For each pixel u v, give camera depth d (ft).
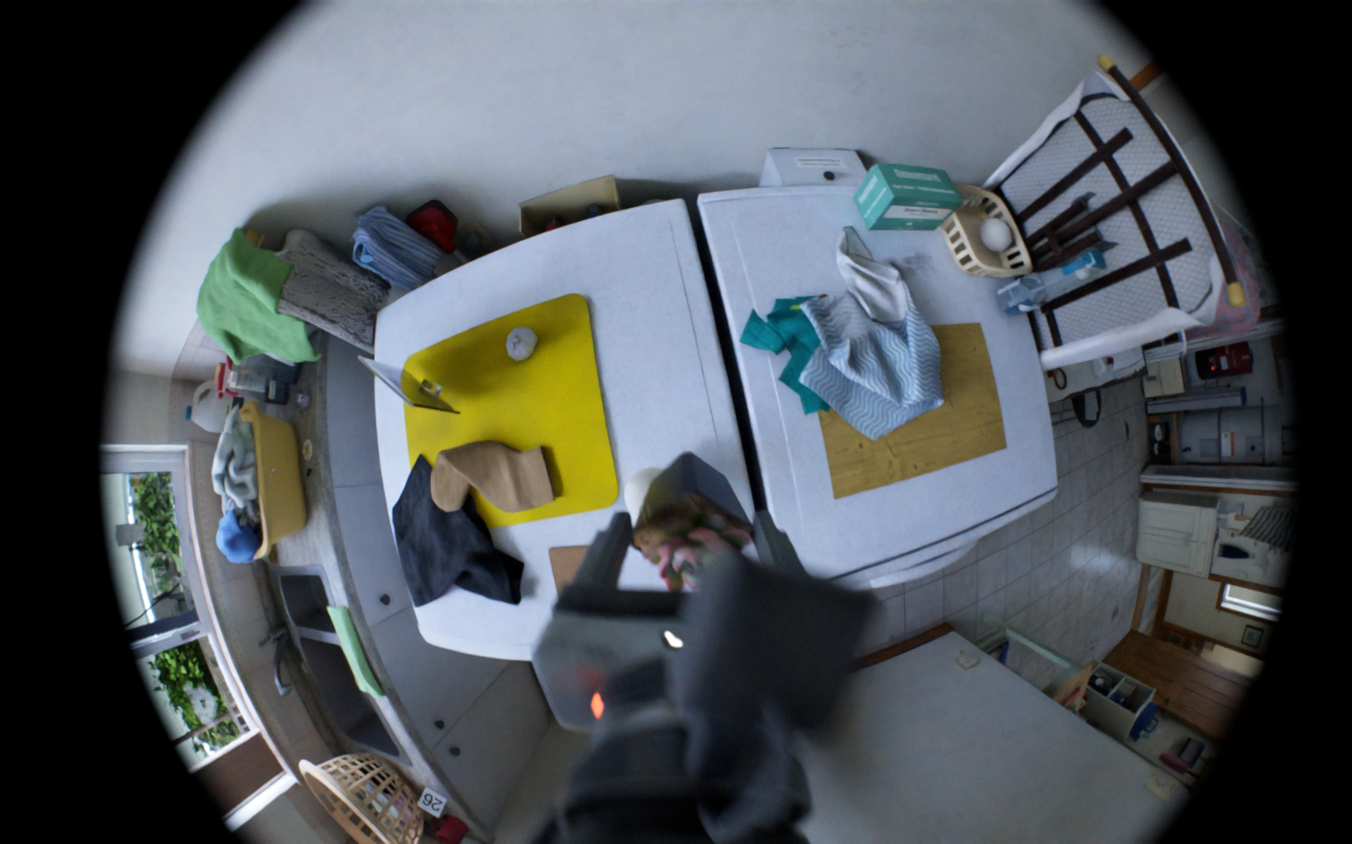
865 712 3.633
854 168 1.776
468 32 0.532
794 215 1.726
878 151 1.781
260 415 1.396
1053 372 2.340
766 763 0.204
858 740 3.172
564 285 1.698
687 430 1.698
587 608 0.419
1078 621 4.909
